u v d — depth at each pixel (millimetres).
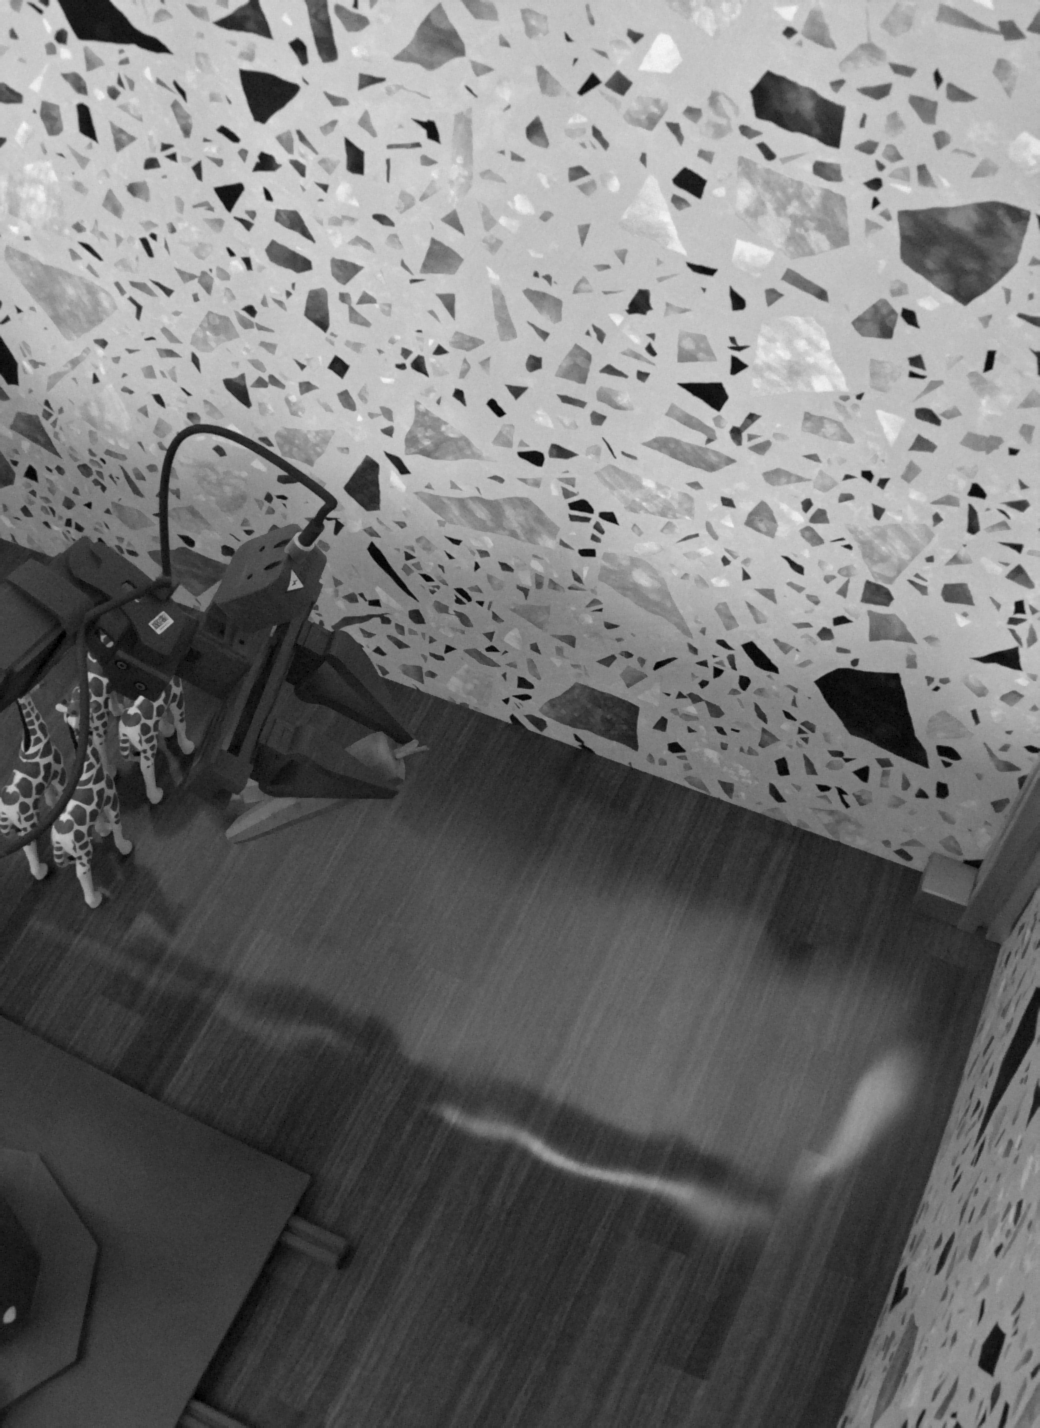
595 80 657
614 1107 965
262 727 750
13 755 1155
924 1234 840
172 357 978
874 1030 992
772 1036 993
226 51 734
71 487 1177
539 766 1138
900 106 594
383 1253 904
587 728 1120
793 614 909
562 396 848
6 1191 893
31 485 1204
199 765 736
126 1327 846
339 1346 865
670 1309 876
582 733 1129
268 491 1057
